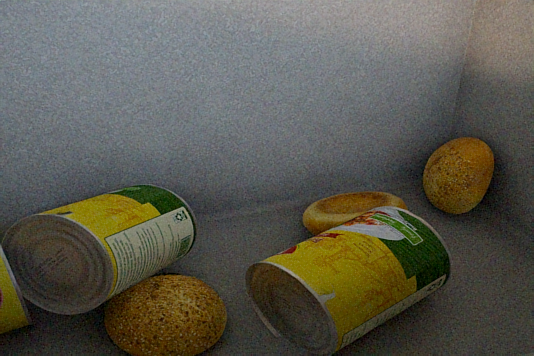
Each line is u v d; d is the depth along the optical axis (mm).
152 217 386
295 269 336
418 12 456
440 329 383
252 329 385
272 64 443
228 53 427
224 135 465
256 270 364
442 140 540
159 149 454
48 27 377
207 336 357
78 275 348
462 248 462
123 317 359
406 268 357
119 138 438
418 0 451
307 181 518
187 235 415
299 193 523
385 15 449
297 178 512
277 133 479
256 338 377
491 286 421
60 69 395
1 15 365
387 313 354
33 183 436
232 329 385
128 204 383
